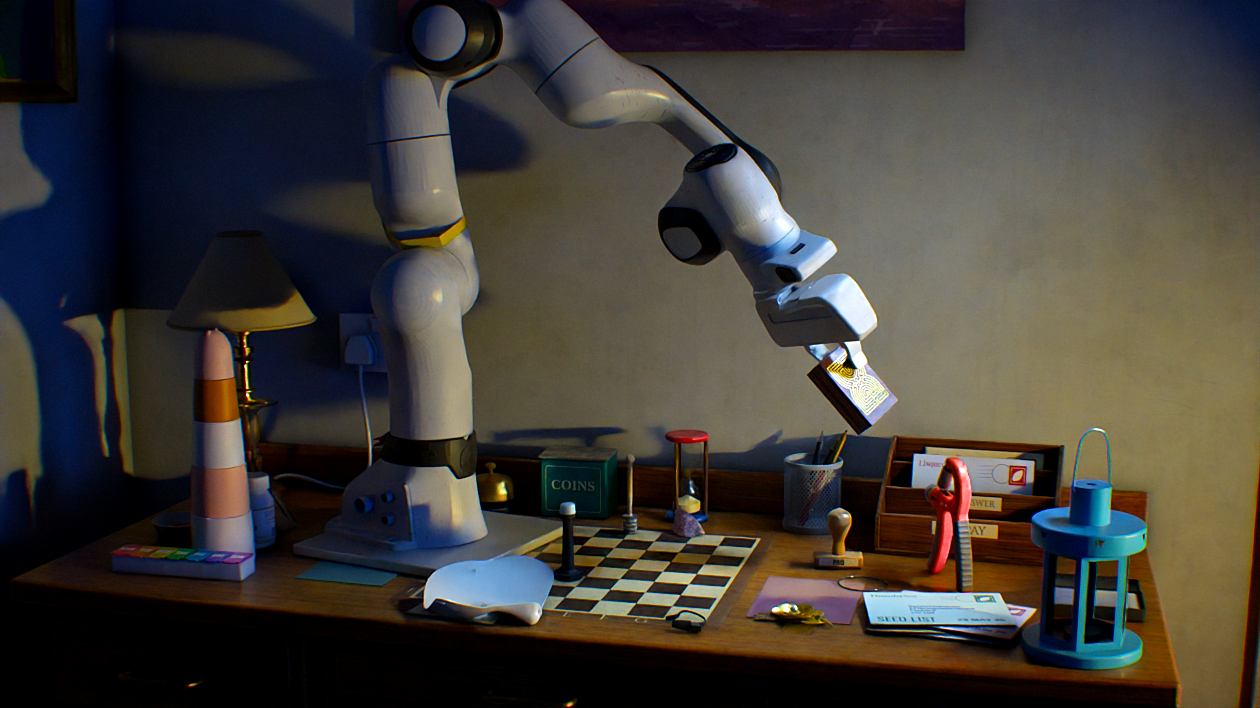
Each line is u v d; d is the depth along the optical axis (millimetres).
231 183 2344
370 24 2247
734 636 1669
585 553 1990
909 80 2065
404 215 1937
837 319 1815
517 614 1699
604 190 2196
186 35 2326
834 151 2105
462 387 1970
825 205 2120
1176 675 1534
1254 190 1972
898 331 2121
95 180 2332
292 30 2280
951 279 2092
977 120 2050
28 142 2162
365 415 2286
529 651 1682
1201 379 2027
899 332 2121
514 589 1789
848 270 2126
